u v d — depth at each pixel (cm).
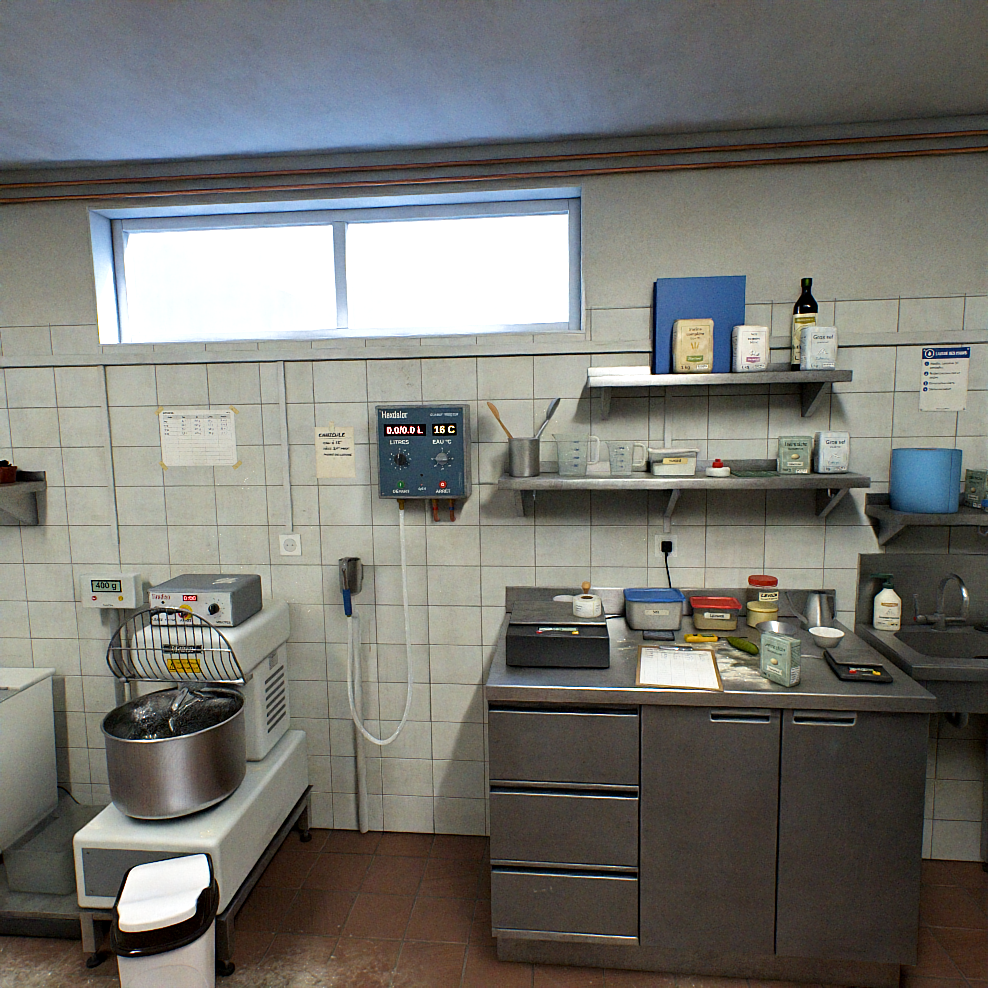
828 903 194.9
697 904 199.0
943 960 213.9
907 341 237.5
